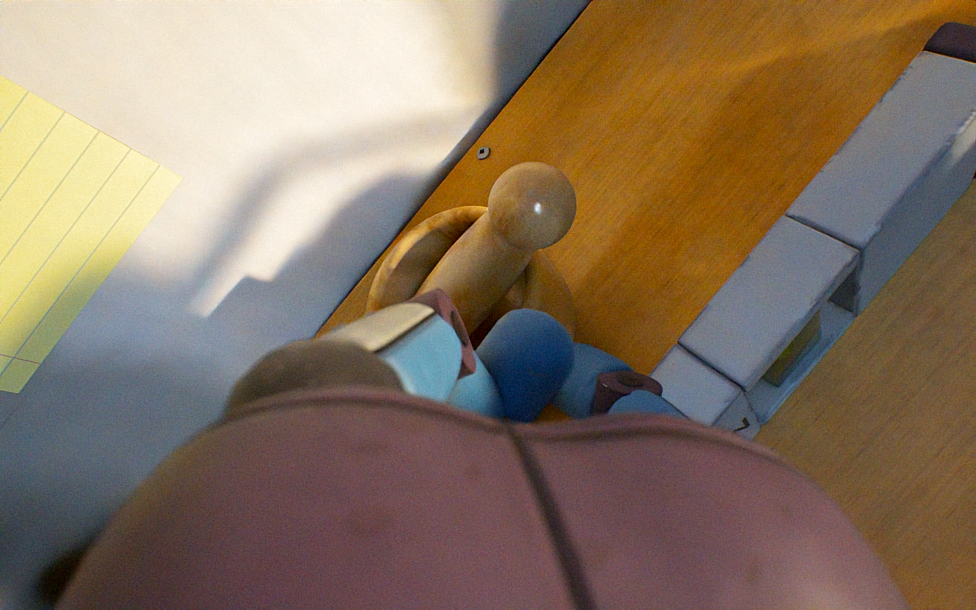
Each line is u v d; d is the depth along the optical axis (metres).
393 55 0.290
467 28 0.307
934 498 0.182
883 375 0.200
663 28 0.299
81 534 0.337
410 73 0.301
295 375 0.054
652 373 0.178
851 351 0.207
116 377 0.296
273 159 0.282
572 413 0.157
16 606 0.338
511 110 0.331
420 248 0.251
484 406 0.119
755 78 0.263
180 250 0.279
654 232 0.261
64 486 0.313
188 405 0.333
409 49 0.293
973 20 0.226
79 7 0.208
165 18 0.225
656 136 0.278
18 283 0.245
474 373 0.113
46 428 0.288
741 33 0.275
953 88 0.165
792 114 0.249
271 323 0.336
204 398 0.337
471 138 0.349
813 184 0.174
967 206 0.205
